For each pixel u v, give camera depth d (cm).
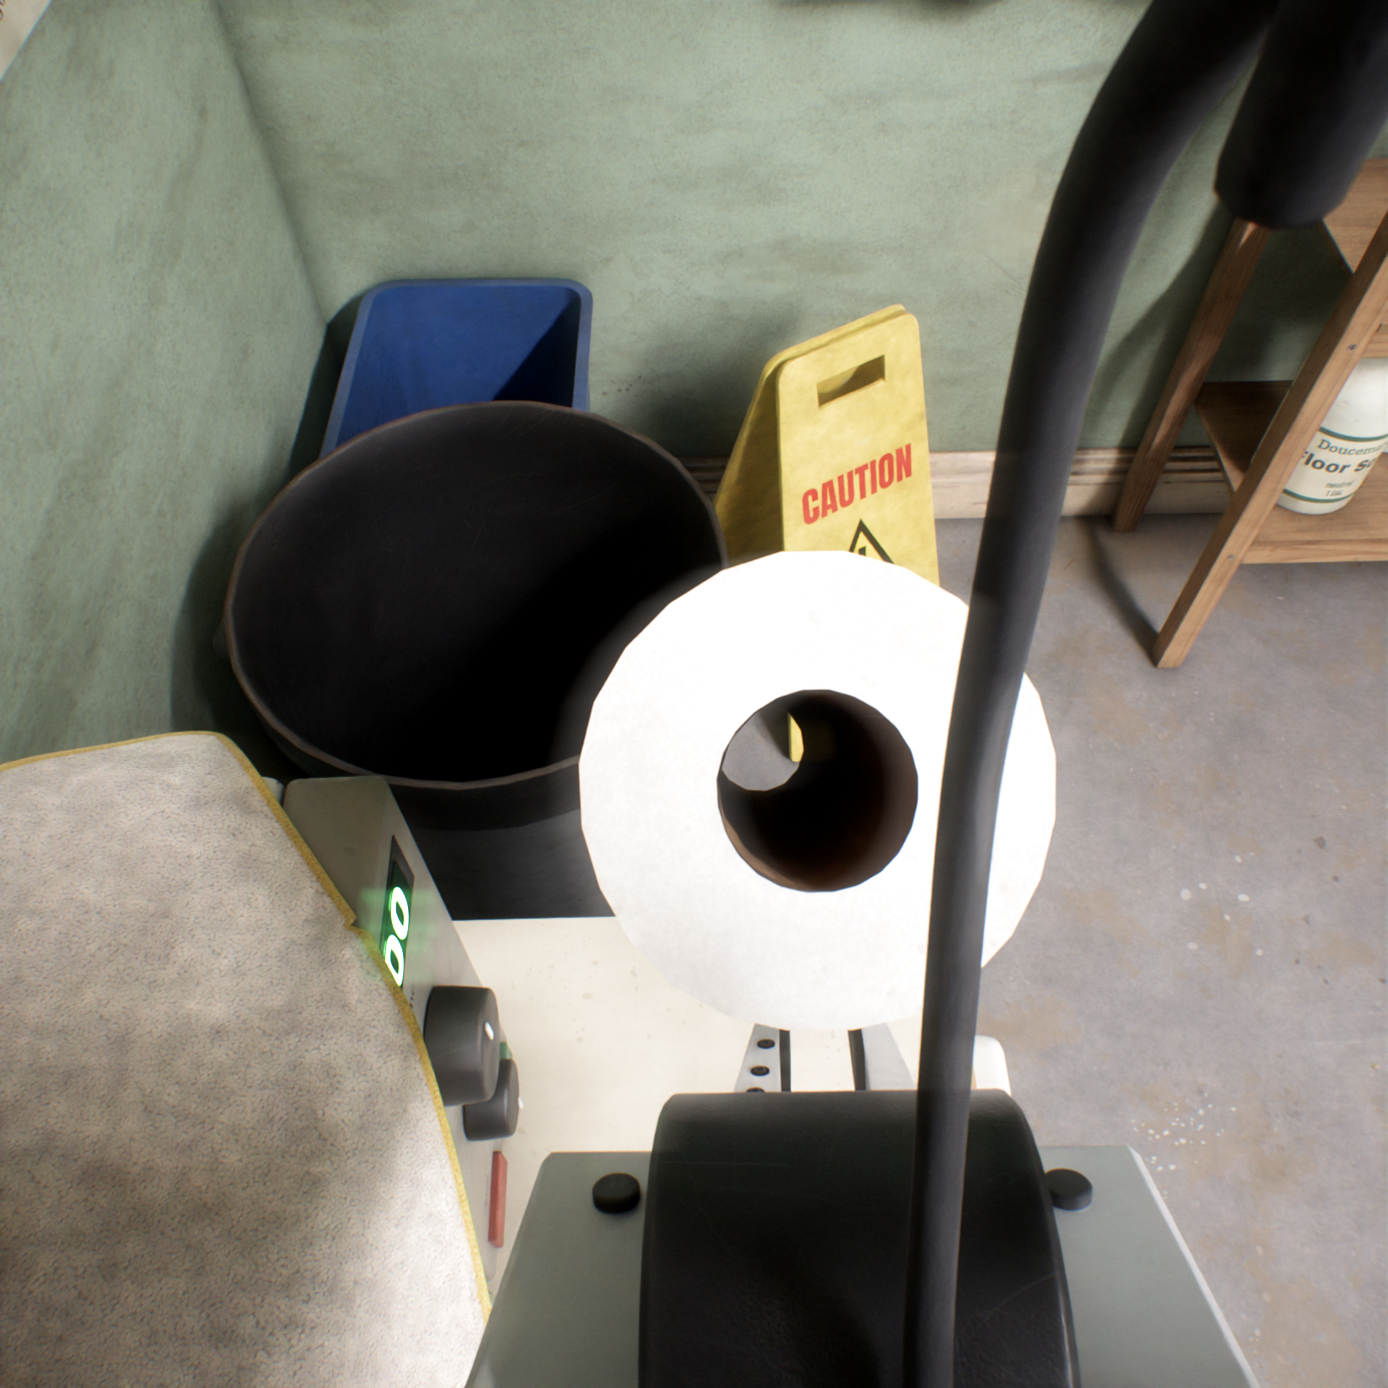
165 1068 28.7
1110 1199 13.4
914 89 139.5
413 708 146.1
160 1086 28.5
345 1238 27.1
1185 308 167.0
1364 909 156.9
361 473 118.3
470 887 114.7
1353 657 181.5
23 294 89.9
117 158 105.5
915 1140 9.0
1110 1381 10.8
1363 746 172.0
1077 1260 12.5
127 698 105.0
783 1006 21.9
